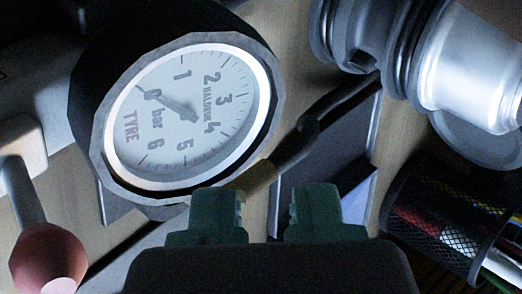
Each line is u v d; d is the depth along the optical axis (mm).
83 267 206
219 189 173
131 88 236
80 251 205
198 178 276
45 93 245
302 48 422
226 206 166
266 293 76
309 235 153
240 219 173
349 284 77
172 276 80
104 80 232
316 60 441
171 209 351
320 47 425
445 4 365
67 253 201
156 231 391
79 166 327
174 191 275
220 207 166
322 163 508
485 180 825
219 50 244
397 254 83
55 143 259
